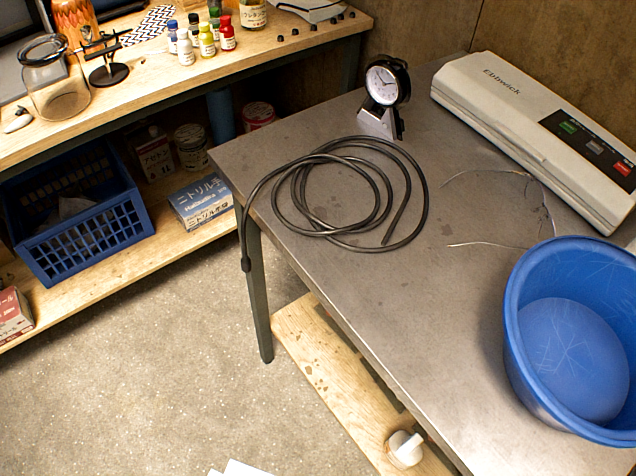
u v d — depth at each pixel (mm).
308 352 1096
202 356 1324
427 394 436
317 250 543
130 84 837
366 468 1137
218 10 890
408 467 879
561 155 580
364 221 559
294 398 1256
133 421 1188
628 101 622
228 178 614
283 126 685
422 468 926
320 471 1130
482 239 561
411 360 459
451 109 709
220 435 1181
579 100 703
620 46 589
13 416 1160
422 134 685
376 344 469
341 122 695
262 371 1303
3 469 1059
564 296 501
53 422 1163
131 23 1006
